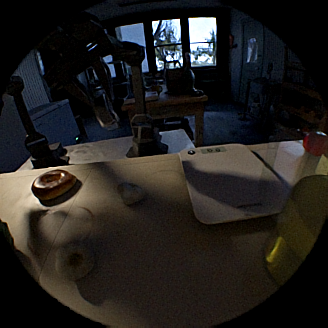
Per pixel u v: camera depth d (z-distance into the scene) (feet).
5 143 3.919
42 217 0.869
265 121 7.533
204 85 13.702
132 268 0.600
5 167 3.873
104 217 0.841
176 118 9.450
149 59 13.805
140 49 1.595
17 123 4.430
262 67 9.224
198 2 9.746
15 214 0.902
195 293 0.499
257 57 9.517
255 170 0.944
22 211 0.924
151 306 0.477
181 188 0.970
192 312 0.446
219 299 0.469
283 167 1.019
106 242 0.711
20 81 1.677
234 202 0.758
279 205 0.700
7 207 0.963
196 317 0.430
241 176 0.914
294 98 6.942
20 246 0.694
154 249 0.663
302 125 6.779
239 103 12.801
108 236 0.738
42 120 5.807
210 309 0.446
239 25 10.403
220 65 14.221
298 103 6.559
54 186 0.997
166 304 0.479
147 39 12.805
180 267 0.586
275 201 0.724
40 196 0.963
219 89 15.569
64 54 0.771
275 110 7.460
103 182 1.110
